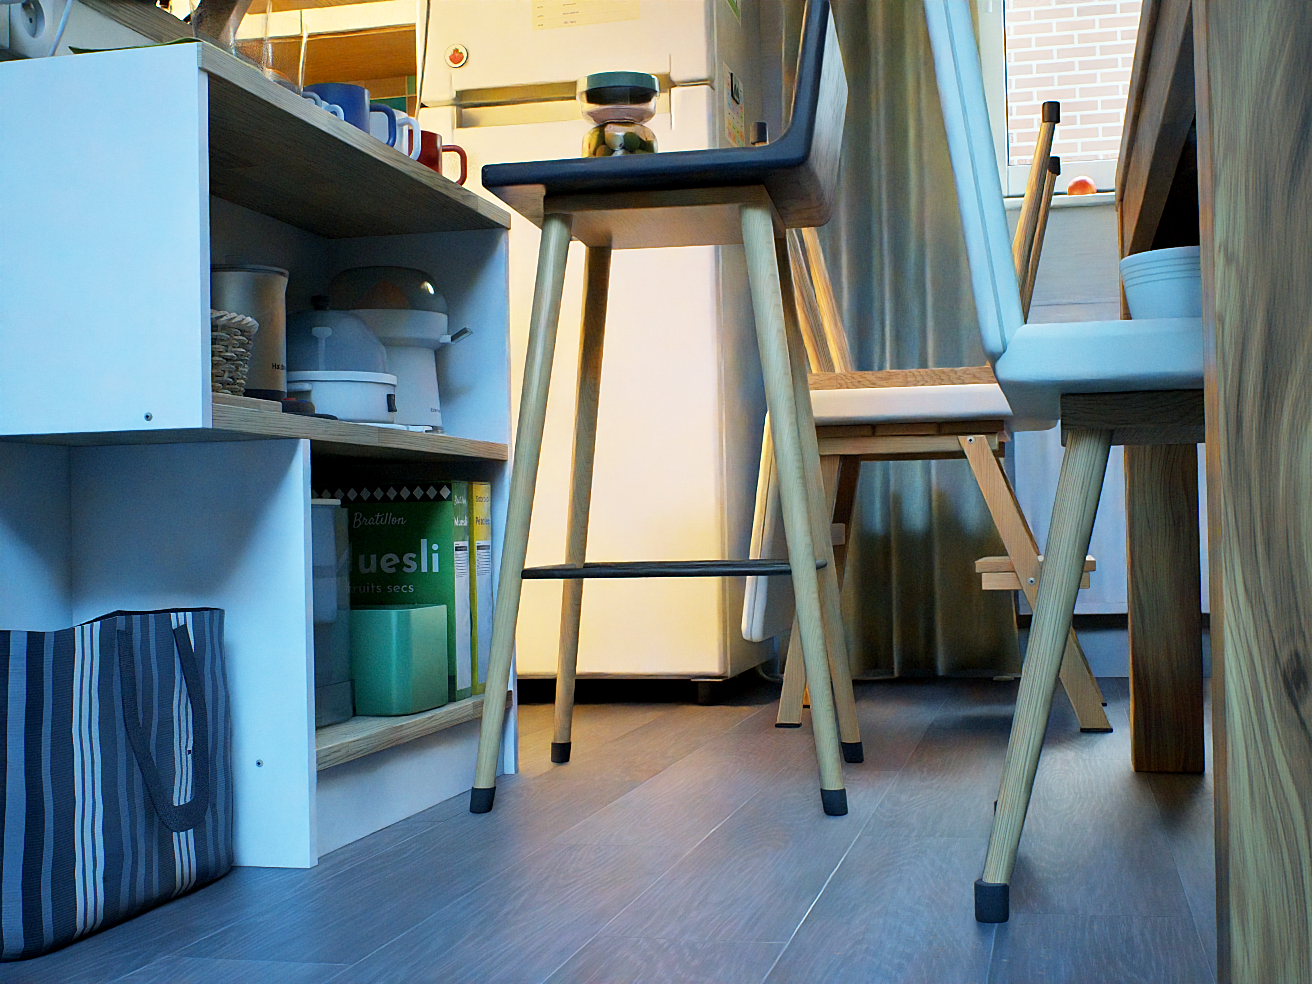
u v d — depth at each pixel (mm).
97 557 1669
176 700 1478
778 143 1887
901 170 3411
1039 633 1358
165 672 1455
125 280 1449
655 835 1753
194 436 1553
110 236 1453
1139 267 1432
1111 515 3328
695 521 2984
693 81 3014
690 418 2988
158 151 1443
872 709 2906
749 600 2621
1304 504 878
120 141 1452
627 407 3014
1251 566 884
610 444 3021
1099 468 1369
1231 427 887
